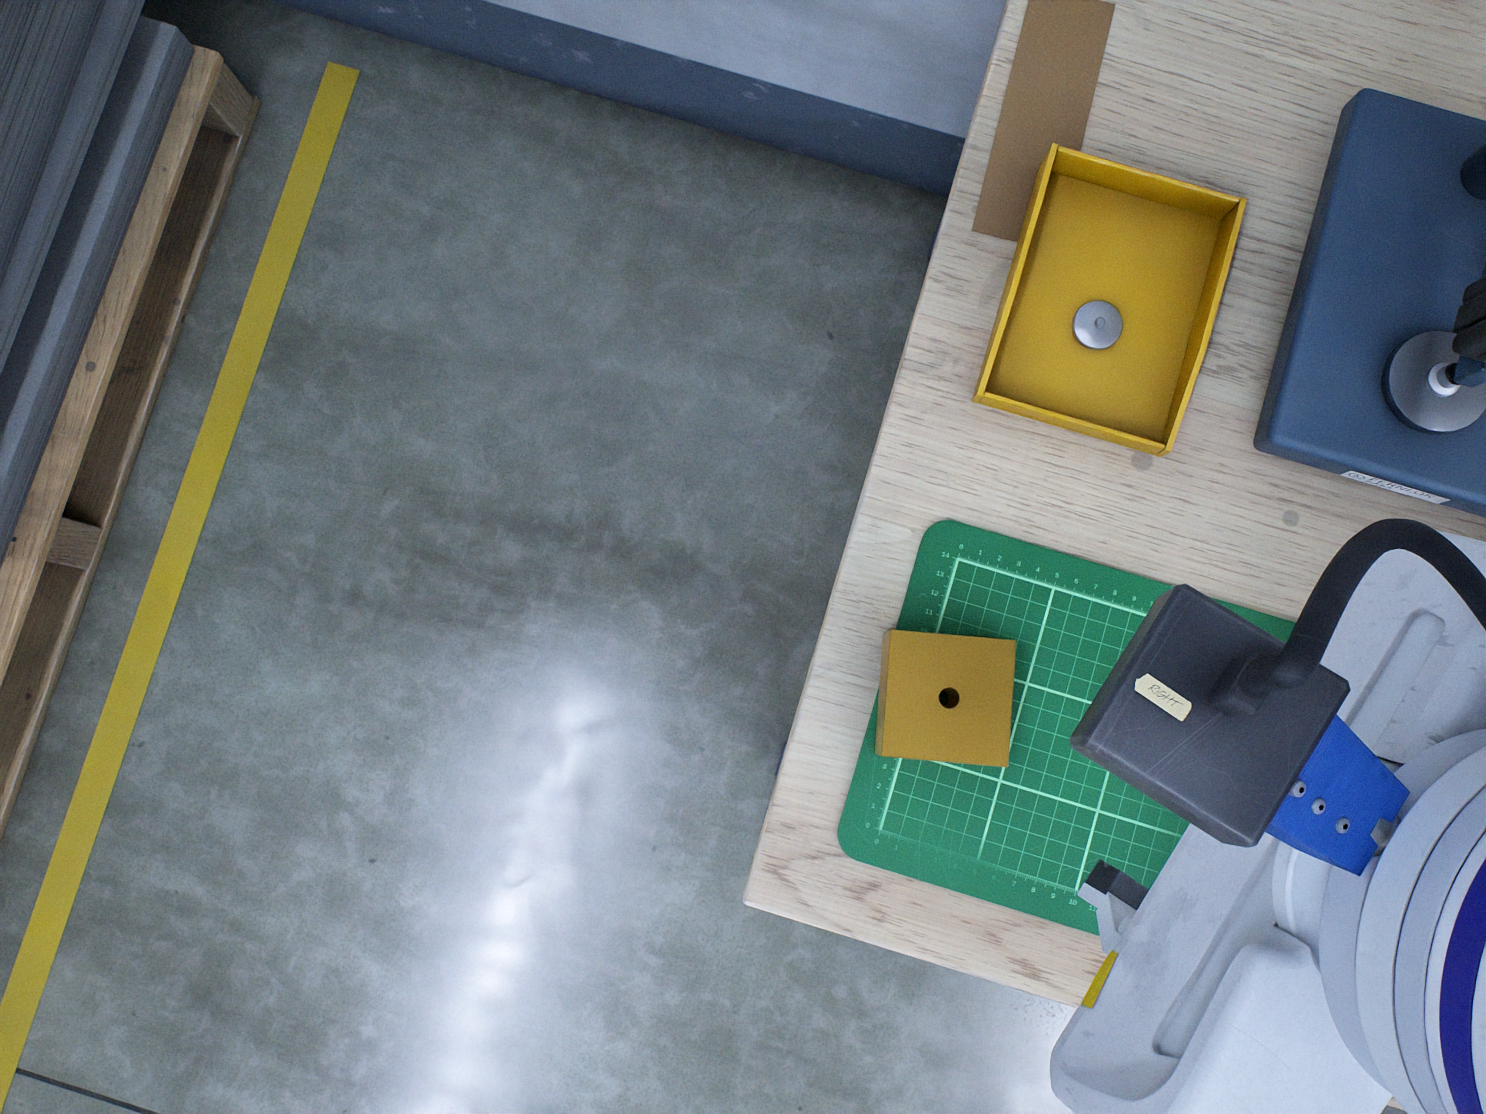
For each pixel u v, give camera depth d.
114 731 1.522
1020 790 0.666
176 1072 1.484
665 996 1.488
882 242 1.573
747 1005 1.486
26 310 1.387
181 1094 1.482
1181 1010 0.371
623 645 1.528
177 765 1.518
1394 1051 0.287
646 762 1.514
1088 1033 0.394
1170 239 0.693
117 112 1.408
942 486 0.685
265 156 1.590
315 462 1.552
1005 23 0.710
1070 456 0.686
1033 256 0.692
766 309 1.566
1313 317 0.661
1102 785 0.666
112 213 1.410
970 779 0.666
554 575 1.537
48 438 1.424
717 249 1.574
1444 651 0.360
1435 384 0.644
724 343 1.563
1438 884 0.278
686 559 1.537
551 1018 1.487
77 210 1.398
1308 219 0.697
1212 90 0.705
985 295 0.694
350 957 1.495
